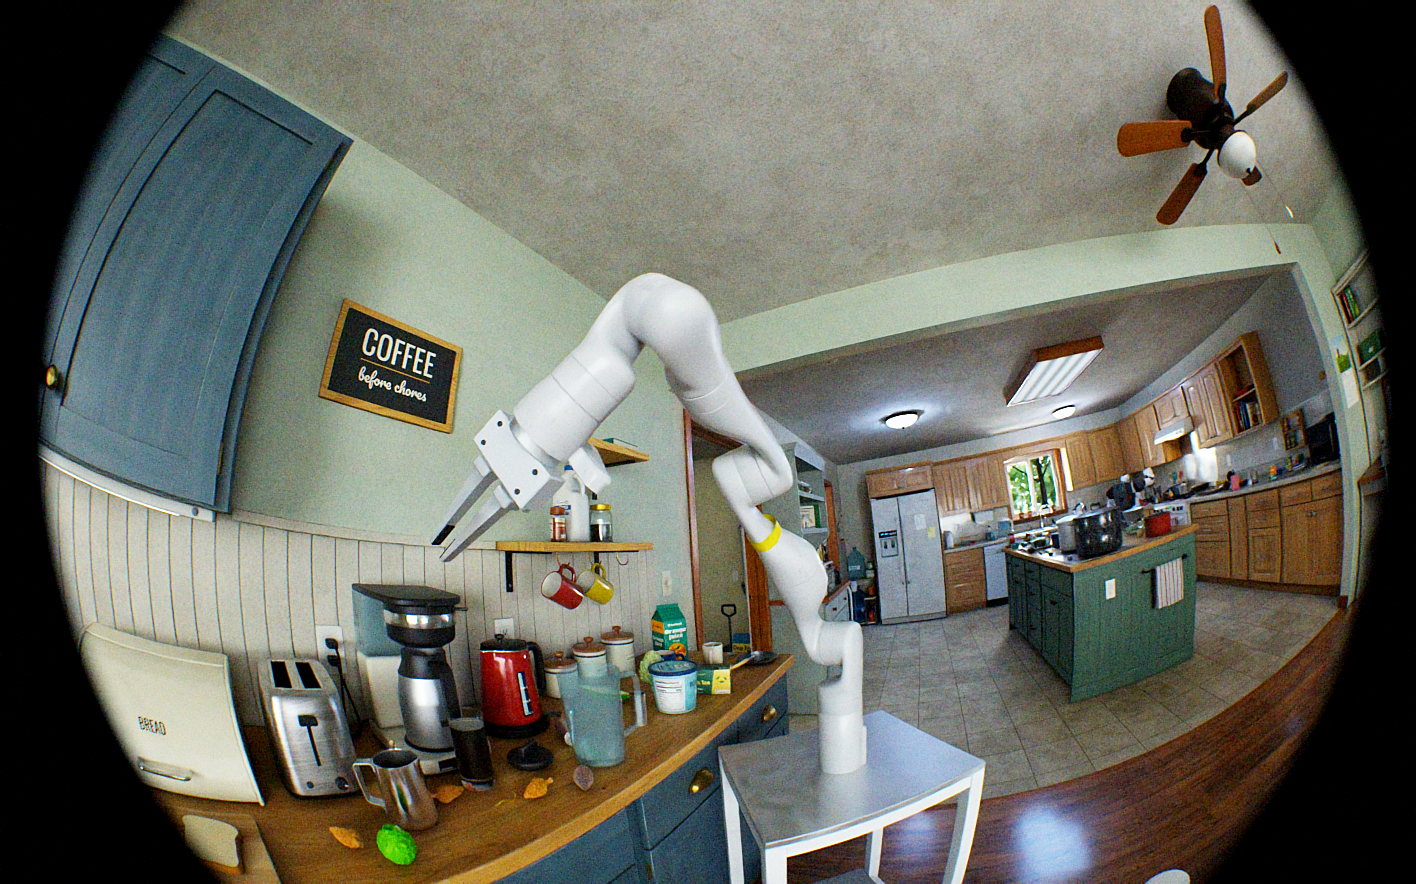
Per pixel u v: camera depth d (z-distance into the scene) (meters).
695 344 0.390
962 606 4.772
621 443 1.395
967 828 0.449
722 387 0.458
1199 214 0.887
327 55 0.439
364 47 0.484
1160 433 3.011
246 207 0.323
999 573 4.559
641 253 1.542
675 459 2.133
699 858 0.660
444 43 0.585
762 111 0.958
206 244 0.259
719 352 0.432
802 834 0.435
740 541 4.827
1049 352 2.473
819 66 0.807
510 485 0.363
